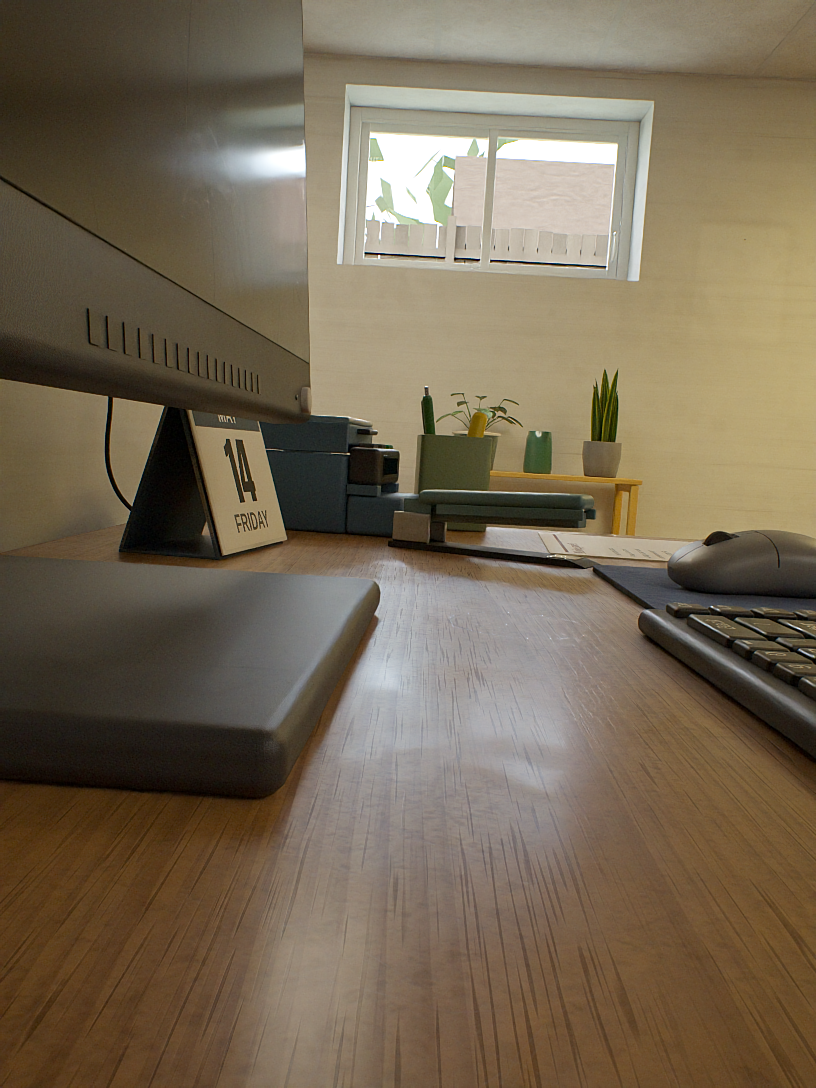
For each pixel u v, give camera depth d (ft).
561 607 1.678
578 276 13.406
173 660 0.877
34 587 1.234
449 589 1.816
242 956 0.481
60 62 0.699
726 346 12.699
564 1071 0.407
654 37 11.344
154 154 0.911
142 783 0.685
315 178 12.569
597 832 0.669
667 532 12.957
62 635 0.956
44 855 0.582
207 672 0.839
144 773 0.681
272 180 1.488
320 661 0.919
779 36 11.152
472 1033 0.429
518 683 1.094
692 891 0.586
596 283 12.644
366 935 0.509
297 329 1.709
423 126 13.366
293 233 1.674
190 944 0.490
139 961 0.472
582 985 0.474
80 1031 0.415
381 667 1.133
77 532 2.617
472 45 11.842
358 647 1.238
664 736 0.916
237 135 1.254
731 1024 0.449
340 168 12.551
